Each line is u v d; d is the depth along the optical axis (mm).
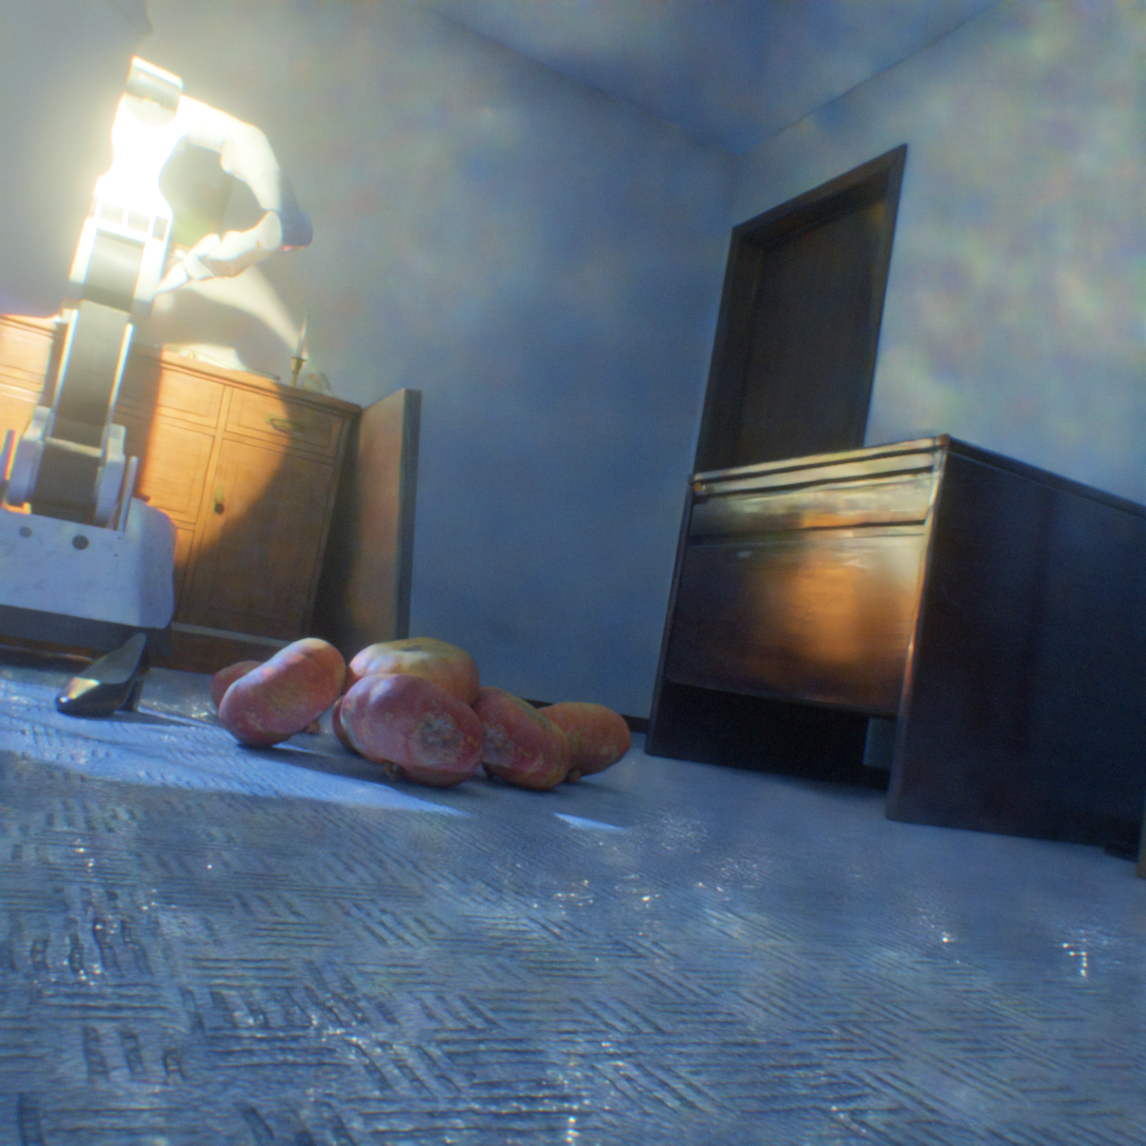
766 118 4139
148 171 2523
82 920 528
